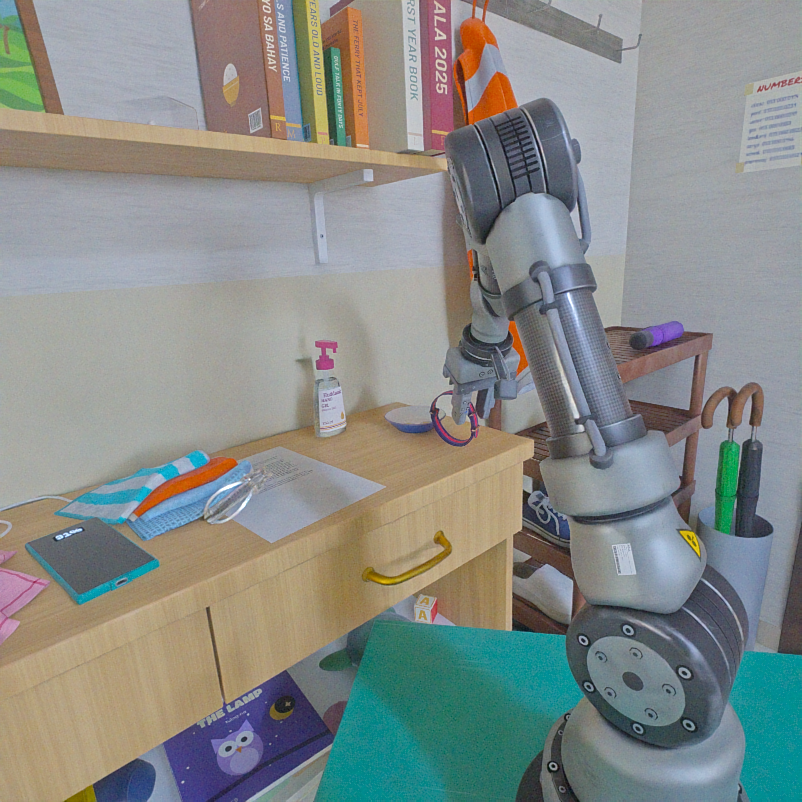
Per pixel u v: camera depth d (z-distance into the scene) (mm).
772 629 1497
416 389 1120
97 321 704
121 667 477
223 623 539
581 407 292
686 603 289
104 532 576
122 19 662
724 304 1423
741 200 1342
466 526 780
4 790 431
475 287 630
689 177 1424
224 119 695
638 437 294
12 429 663
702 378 1426
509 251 313
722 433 1497
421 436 863
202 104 741
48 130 477
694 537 296
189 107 731
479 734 497
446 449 800
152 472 661
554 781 349
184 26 709
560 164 301
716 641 278
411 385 1108
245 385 861
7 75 522
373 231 974
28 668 409
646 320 1597
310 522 597
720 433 1501
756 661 567
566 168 302
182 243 757
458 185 320
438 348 1142
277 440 877
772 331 1351
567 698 532
